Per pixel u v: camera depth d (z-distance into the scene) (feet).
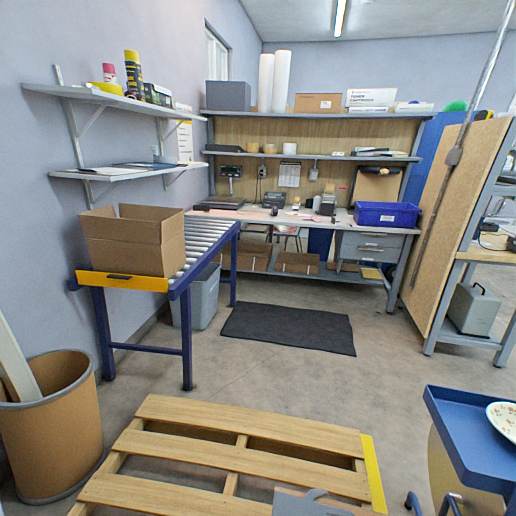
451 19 13.448
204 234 7.148
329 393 6.088
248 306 8.938
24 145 4.114
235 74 12.441
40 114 4.298
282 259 10.278
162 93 5.900
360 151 8.988
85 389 4.118
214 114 9.272
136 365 6.614
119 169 5.176
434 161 7.780
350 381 6.413
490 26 14.331
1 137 3.848
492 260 6.074
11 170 3.983
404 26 14.074
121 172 4.791
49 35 4.382
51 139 4.474
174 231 4.817
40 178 4.357
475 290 7.176
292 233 11.852
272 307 8.932
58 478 4.250
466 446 2.899
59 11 4.517
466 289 7.205
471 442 2.939
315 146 9.819
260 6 12.327
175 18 7.531
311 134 9.704
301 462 4.482
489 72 15.280
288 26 14.151
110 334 5.919
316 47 16.024
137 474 4.650
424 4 12.050
